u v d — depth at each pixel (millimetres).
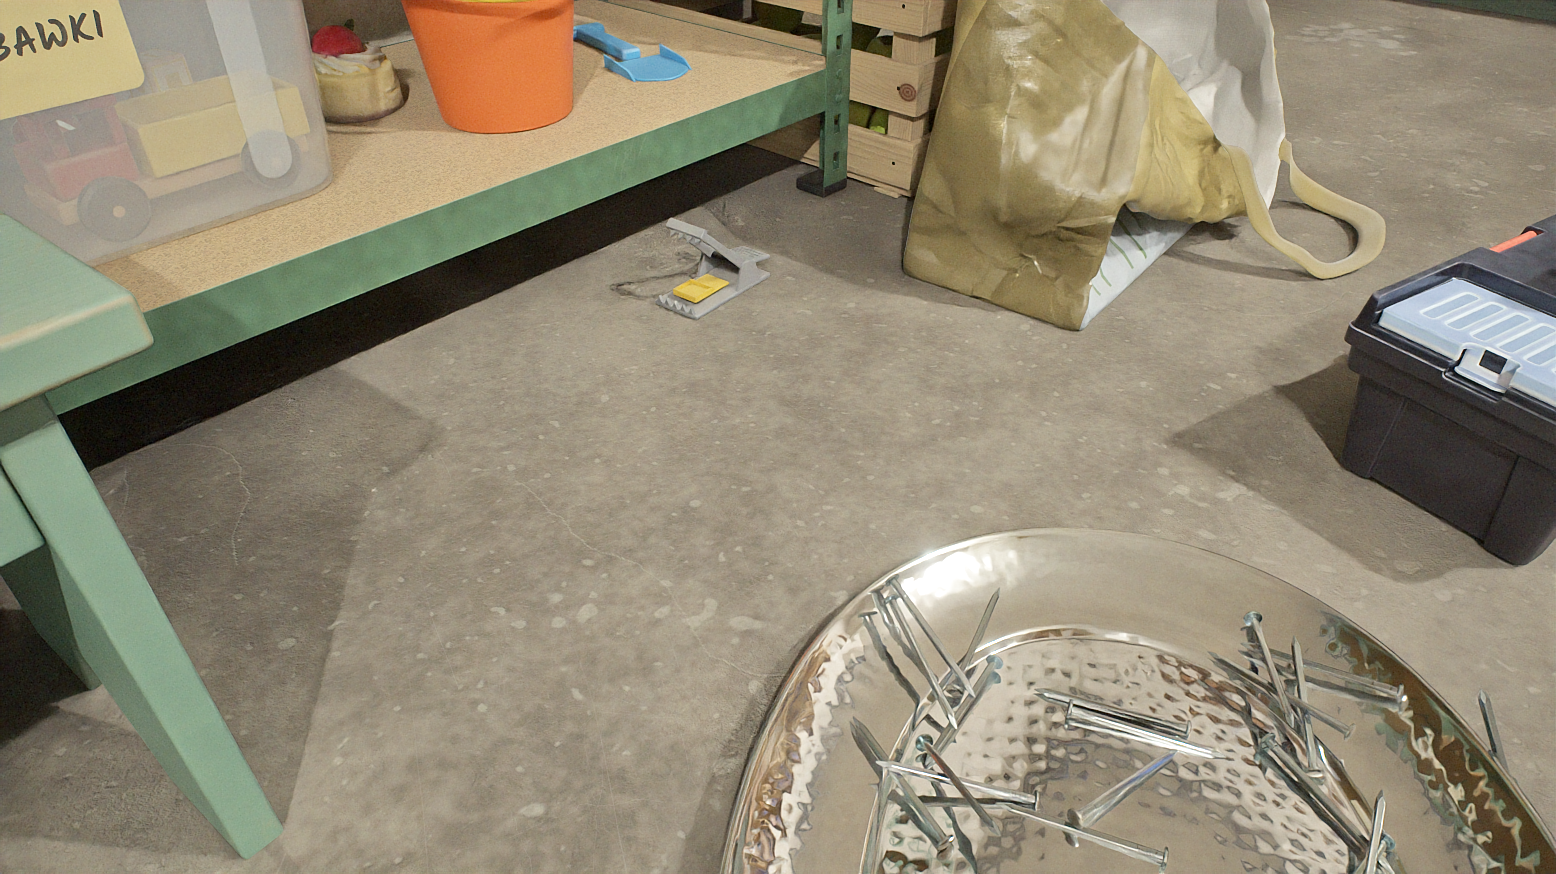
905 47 957
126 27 588
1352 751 487
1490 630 558
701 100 889
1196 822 459
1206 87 962
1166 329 822
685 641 555
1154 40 1058
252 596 585
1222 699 519
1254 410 729
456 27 762
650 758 495
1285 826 459
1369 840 441
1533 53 1443
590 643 555
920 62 961
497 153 790
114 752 498
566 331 825
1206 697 520
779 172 1093
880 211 1010
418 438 708
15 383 300
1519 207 1013
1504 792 448
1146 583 571
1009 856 446
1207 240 954
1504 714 512
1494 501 592
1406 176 1078
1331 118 1224
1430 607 572
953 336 815
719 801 475
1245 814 463
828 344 806
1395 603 575
